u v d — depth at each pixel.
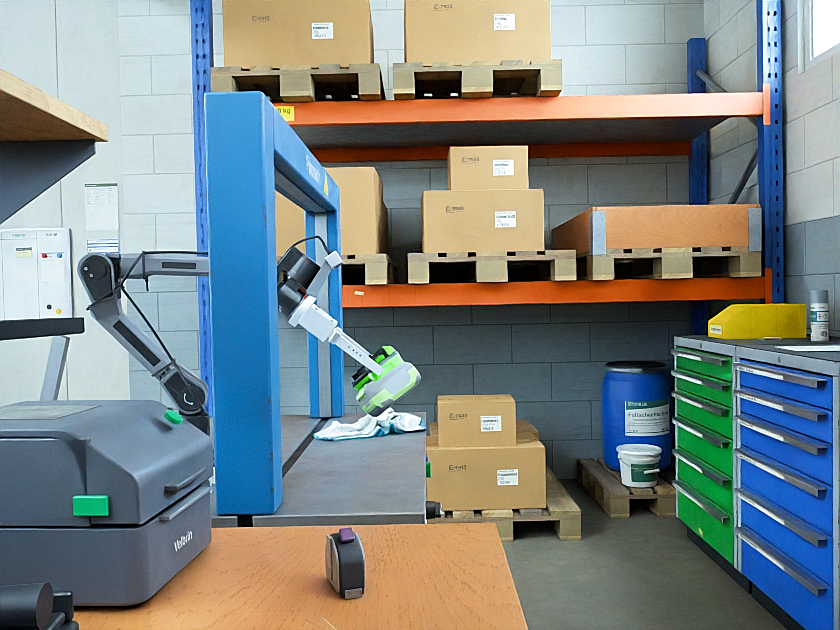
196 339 4.827
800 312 3.251
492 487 3.676
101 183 4.801
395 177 4.794
